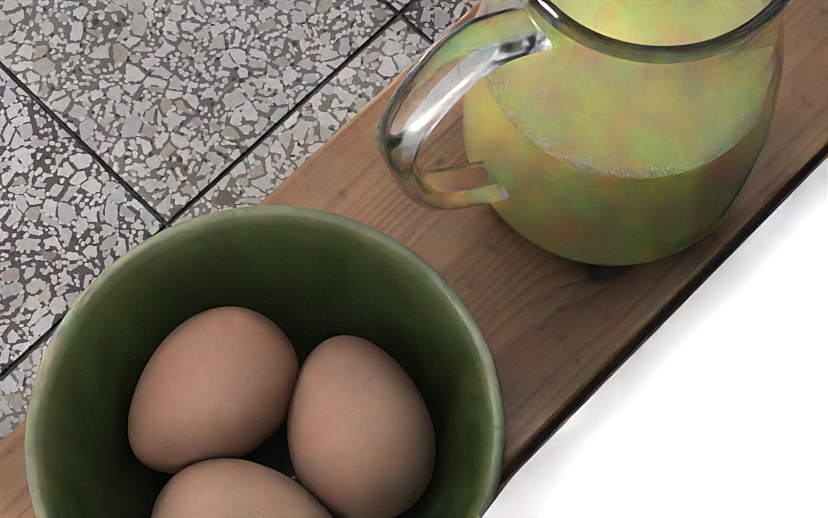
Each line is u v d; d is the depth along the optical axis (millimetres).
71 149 1439
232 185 1427
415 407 539
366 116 626
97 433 551
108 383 554
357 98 1452
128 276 544
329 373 539
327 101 1451
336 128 1443
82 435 545
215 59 1464
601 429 242
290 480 537
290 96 1453
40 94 1455
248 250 556
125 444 563
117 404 559
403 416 533
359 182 618
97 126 1445
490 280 606
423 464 536
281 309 574
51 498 521
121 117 1448
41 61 1465
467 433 539
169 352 542
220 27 1474
